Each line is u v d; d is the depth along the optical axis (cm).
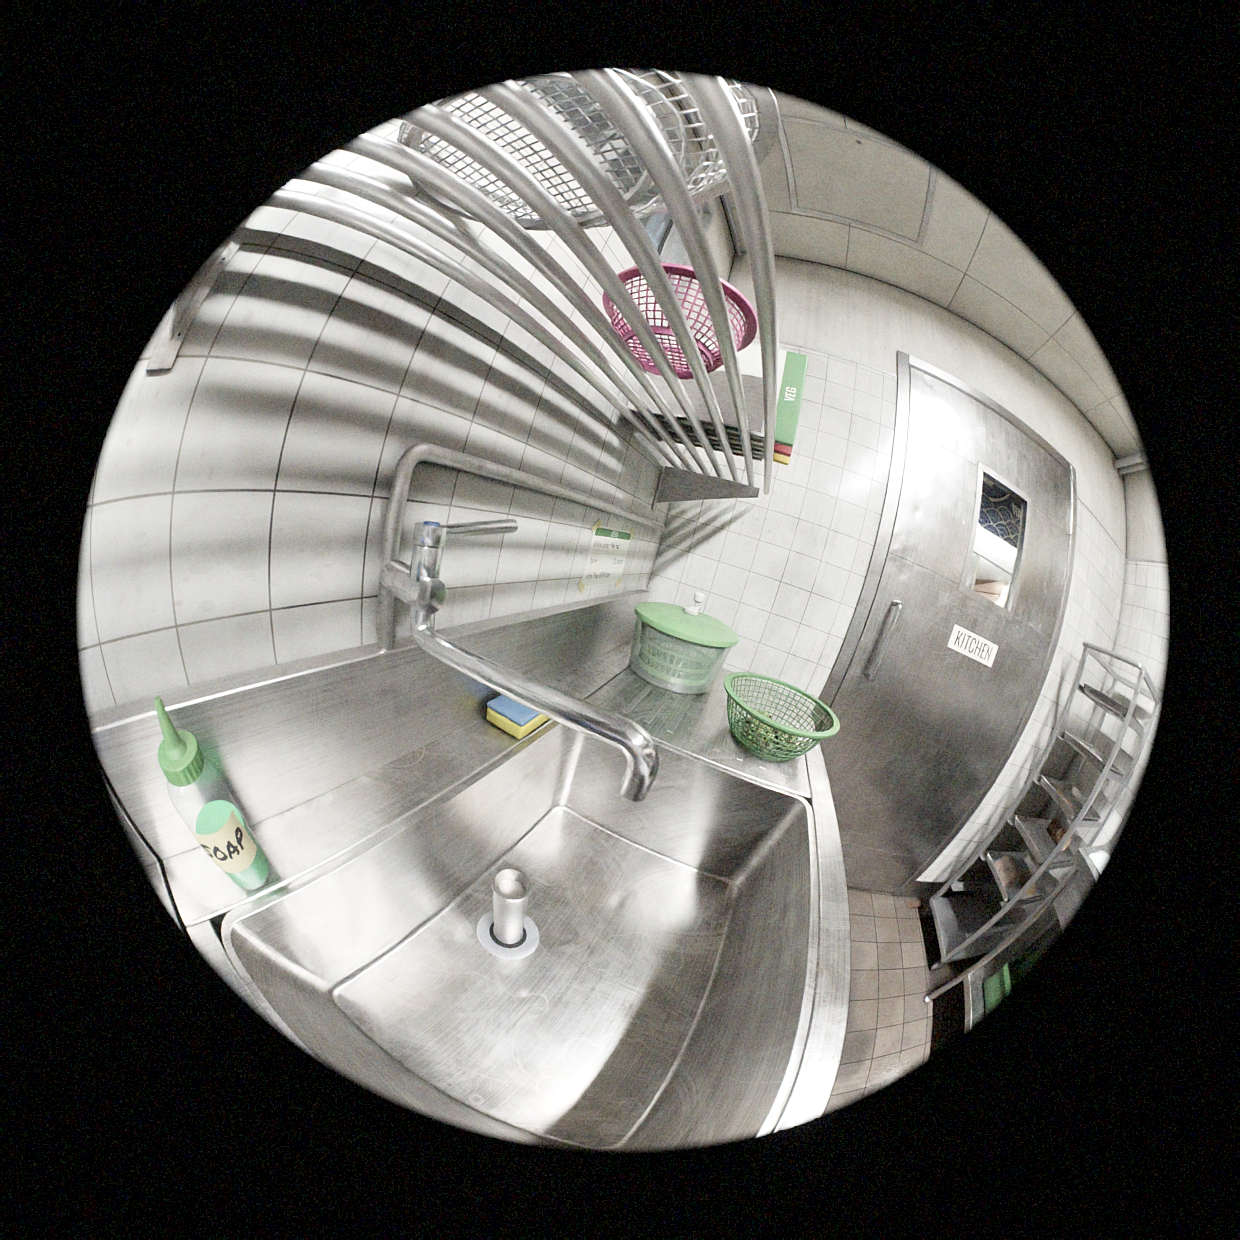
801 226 47.2
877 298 58.4
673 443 65.5
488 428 33.4
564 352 33.4
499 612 47.7
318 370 13.7
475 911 33.6
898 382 65.1
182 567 8.3
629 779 18.1
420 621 24.5
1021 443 45.2
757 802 46.6
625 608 88.3
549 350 35.3
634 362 33.3
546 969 27.2
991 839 49.2
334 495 20.4
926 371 58.9
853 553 82.8
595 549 68.4
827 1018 8.3
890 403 68.9
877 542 78.6
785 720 65.3
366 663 26.0
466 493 34.6
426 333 20.5
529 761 45.2
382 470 24.0
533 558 50.9
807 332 74.7
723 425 47.3
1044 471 41.3
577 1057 12.8
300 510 17.8
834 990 11.4
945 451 63.5
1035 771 42.5
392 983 15.3
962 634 68.9
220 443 8.6
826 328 71.5
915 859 75.4
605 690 66.1
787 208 40.7
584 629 69.6
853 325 66.8
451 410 27.9
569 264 28.7
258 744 14.9
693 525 101.2
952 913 46.3
